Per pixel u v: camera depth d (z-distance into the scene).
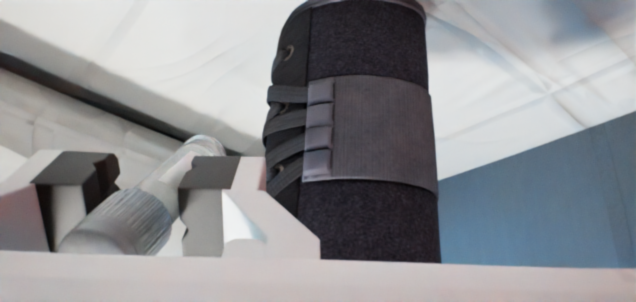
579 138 1.237
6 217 0.083
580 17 0.281
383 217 0.210
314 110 0.235
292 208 0.221
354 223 0.208
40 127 0.316
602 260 1.100
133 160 0.355
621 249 1.075
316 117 0.233
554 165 1.266
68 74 0.354
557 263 1.178
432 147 0.237
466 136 0.405
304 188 0.223
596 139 1.201
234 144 0.437
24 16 0.300
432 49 0.312
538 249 1.226
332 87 0.240
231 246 0.070
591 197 1.166
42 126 0.317
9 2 0.289
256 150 0.446
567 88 0.342
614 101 0.349
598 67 0.320
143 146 0.365
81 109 0.346
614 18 0.280
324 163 0.220
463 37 0.301
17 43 0.324
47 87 0.351
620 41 0.297
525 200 1.297
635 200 1.086
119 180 0.345
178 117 0.400
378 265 0.056
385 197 0.214
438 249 0.218
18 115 0.308
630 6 0.271
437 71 0.332
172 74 0.348
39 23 0.306
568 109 0.362
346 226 0.208
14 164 0.304
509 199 1.334
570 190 1.212
